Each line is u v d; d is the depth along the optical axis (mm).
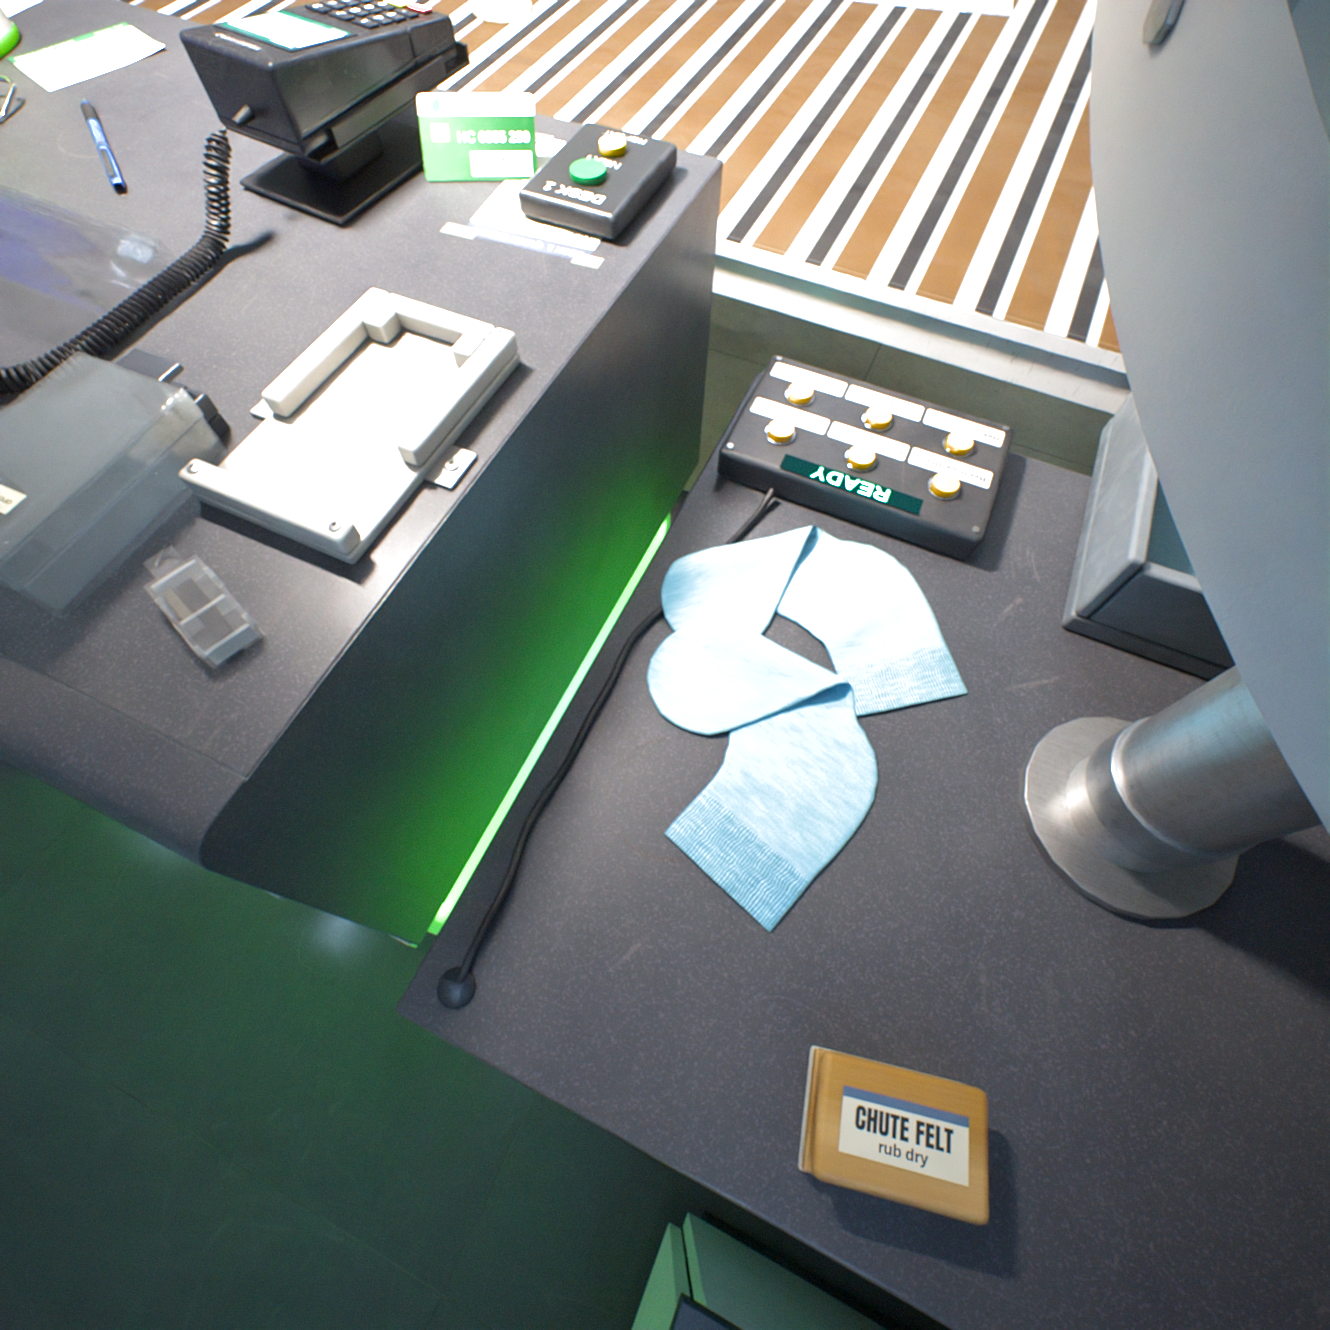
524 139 521
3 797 1320
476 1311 976
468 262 483
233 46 433
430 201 519
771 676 519
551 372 431
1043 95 850
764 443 601
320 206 504
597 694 525
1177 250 111
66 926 1212
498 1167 1052
